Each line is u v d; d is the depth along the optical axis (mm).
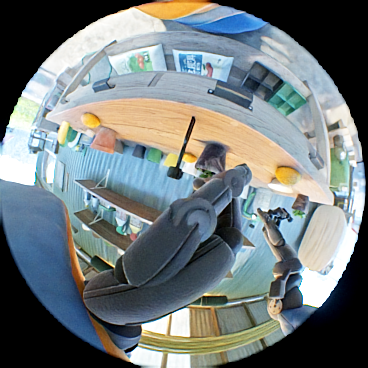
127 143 597
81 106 139
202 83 149
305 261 367
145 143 476
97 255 827
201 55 250
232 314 556
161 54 281
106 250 798
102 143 321
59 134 240
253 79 282
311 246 384
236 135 162
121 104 148
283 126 142
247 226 692
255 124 121
